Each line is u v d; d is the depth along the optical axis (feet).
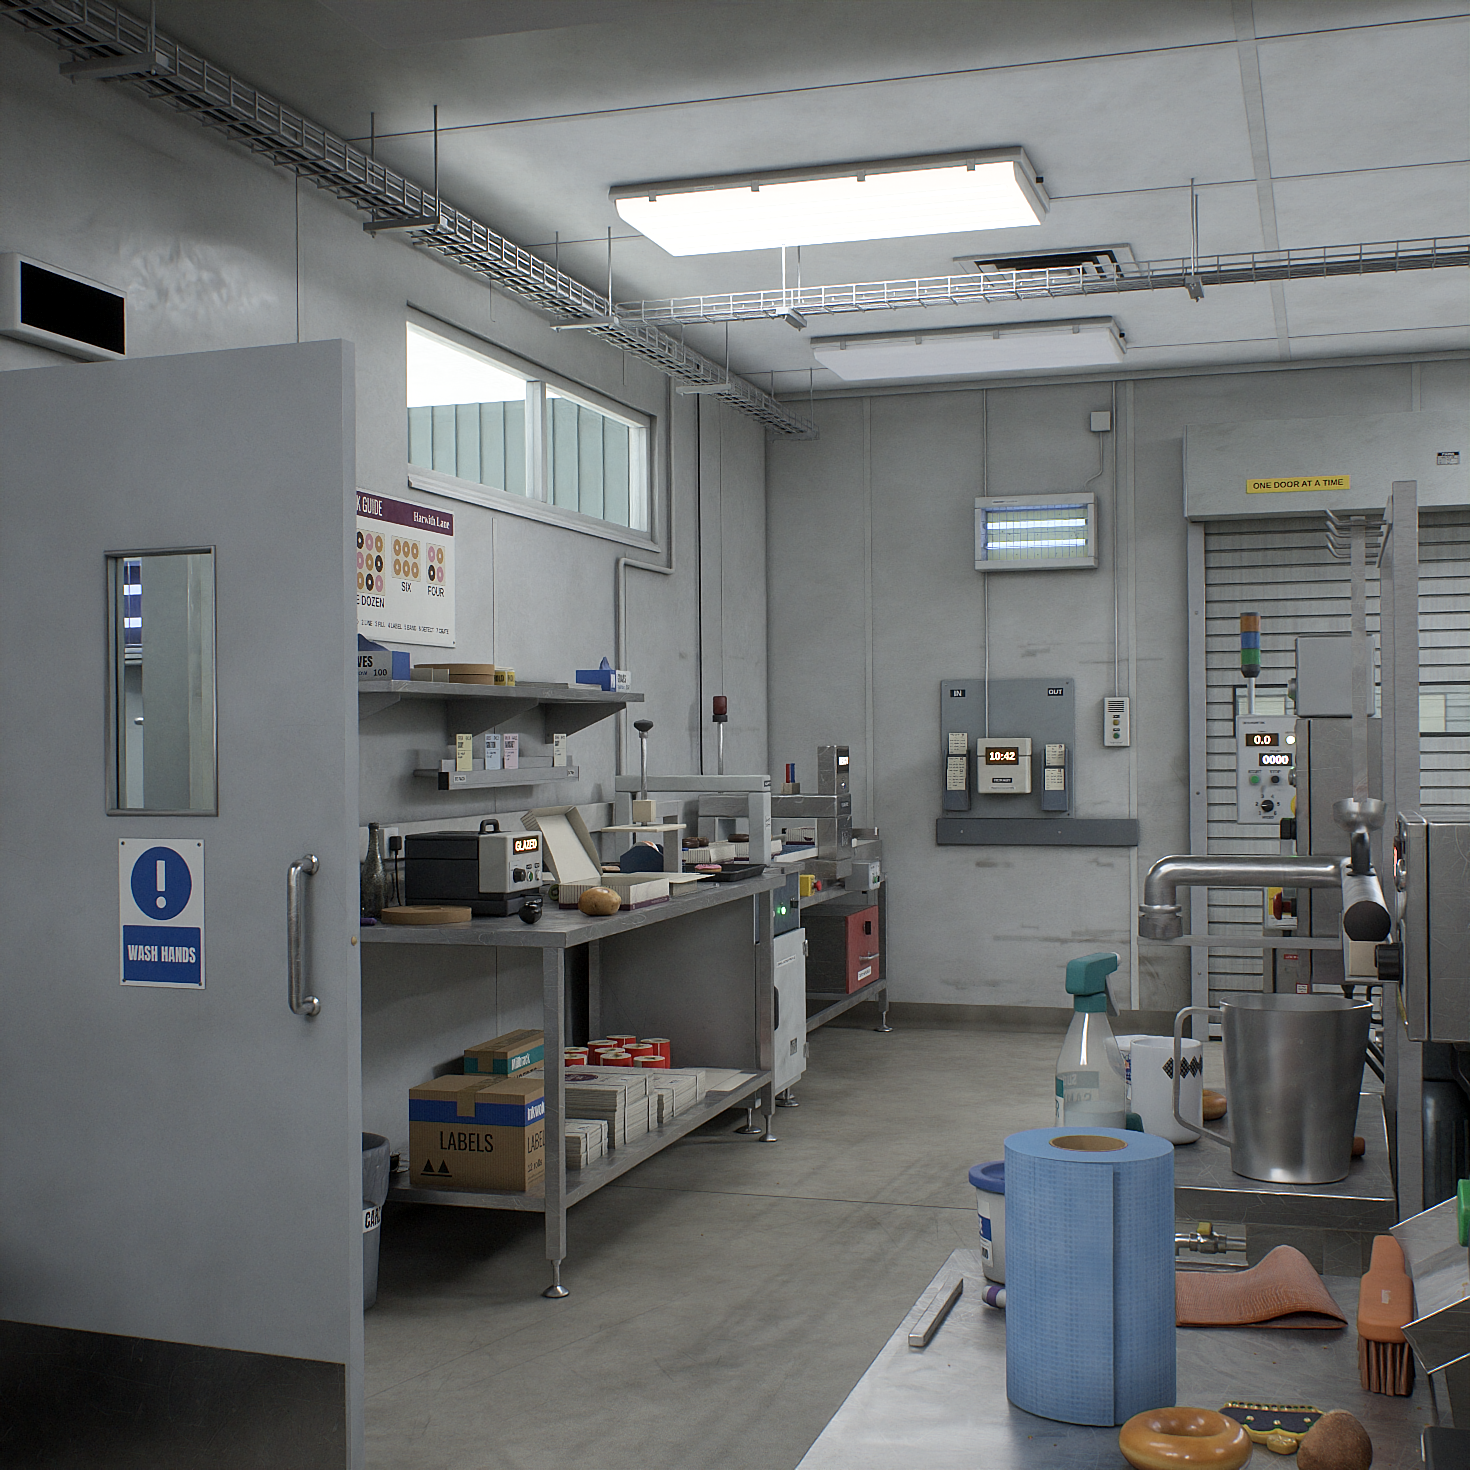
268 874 10.820
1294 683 9.343
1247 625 19.974
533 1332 14.579
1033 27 14.584
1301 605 27.700
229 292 15.547
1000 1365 5.122
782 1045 22.545
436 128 16.262
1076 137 17.288
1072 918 28.870
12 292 12.718
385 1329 14.684
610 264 20.178
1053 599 28.942
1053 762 28.804
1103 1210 4.645
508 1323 14.808
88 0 13.645
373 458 17.866
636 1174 19.810
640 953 22.118
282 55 15.046
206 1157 10.978
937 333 25.355
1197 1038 28.060
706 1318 14.893
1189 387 28.342
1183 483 27.317
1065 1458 4.462
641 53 15.069
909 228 19.266
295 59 15.137
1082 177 18.535
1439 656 27.147
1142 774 28.558
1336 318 24.972
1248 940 8.890
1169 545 28.433
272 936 10.812
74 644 11.305
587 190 18.833
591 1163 16.781
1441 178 18.671
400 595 18.317
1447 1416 4.603
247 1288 10.880
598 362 23.392
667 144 17.391
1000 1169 6.084
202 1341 10.992
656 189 18.509
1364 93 16.160
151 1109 11.116
